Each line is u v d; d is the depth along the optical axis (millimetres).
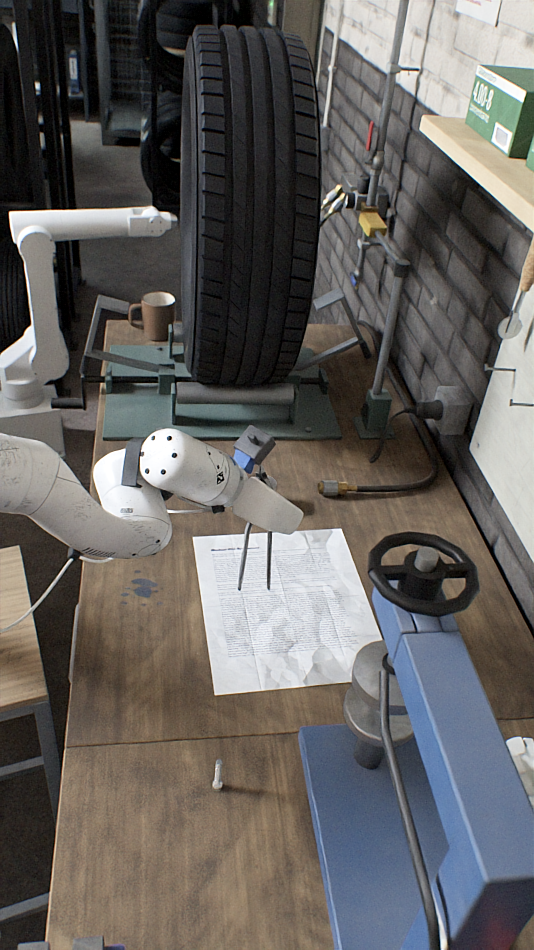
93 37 6886
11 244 3001
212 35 1177
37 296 2461
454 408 1395
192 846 859
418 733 665
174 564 1216
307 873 846
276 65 1145
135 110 6914
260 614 1144
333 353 1618
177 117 4720
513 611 1196
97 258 4425
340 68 2364
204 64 1131
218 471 944
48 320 2525
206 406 1580
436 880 626
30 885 1650
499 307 1291
